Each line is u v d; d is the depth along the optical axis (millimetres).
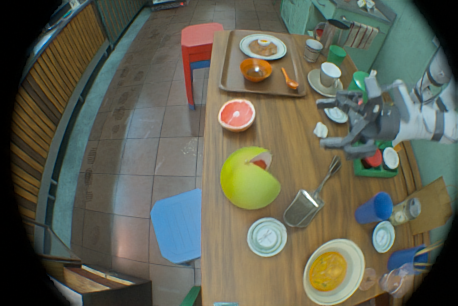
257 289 418
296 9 1662
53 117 1156
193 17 2377
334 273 378
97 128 1520
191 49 1120
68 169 1327
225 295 410
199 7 2554
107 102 1658
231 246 472
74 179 1290
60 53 1099
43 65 918
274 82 722
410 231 718
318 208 511
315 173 564
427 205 615
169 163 1384
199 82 1742
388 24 929
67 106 1344
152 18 2452
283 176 560
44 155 1052
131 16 2268
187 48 1112
